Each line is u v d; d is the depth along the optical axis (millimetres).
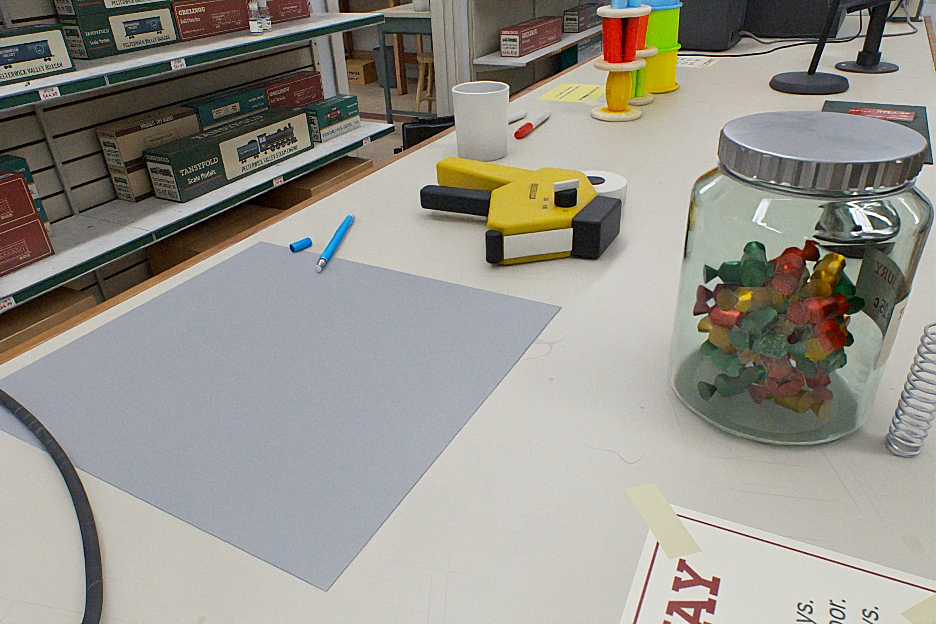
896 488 366
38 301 1740
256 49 2041
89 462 413
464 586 324
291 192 2459
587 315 540
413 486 383
